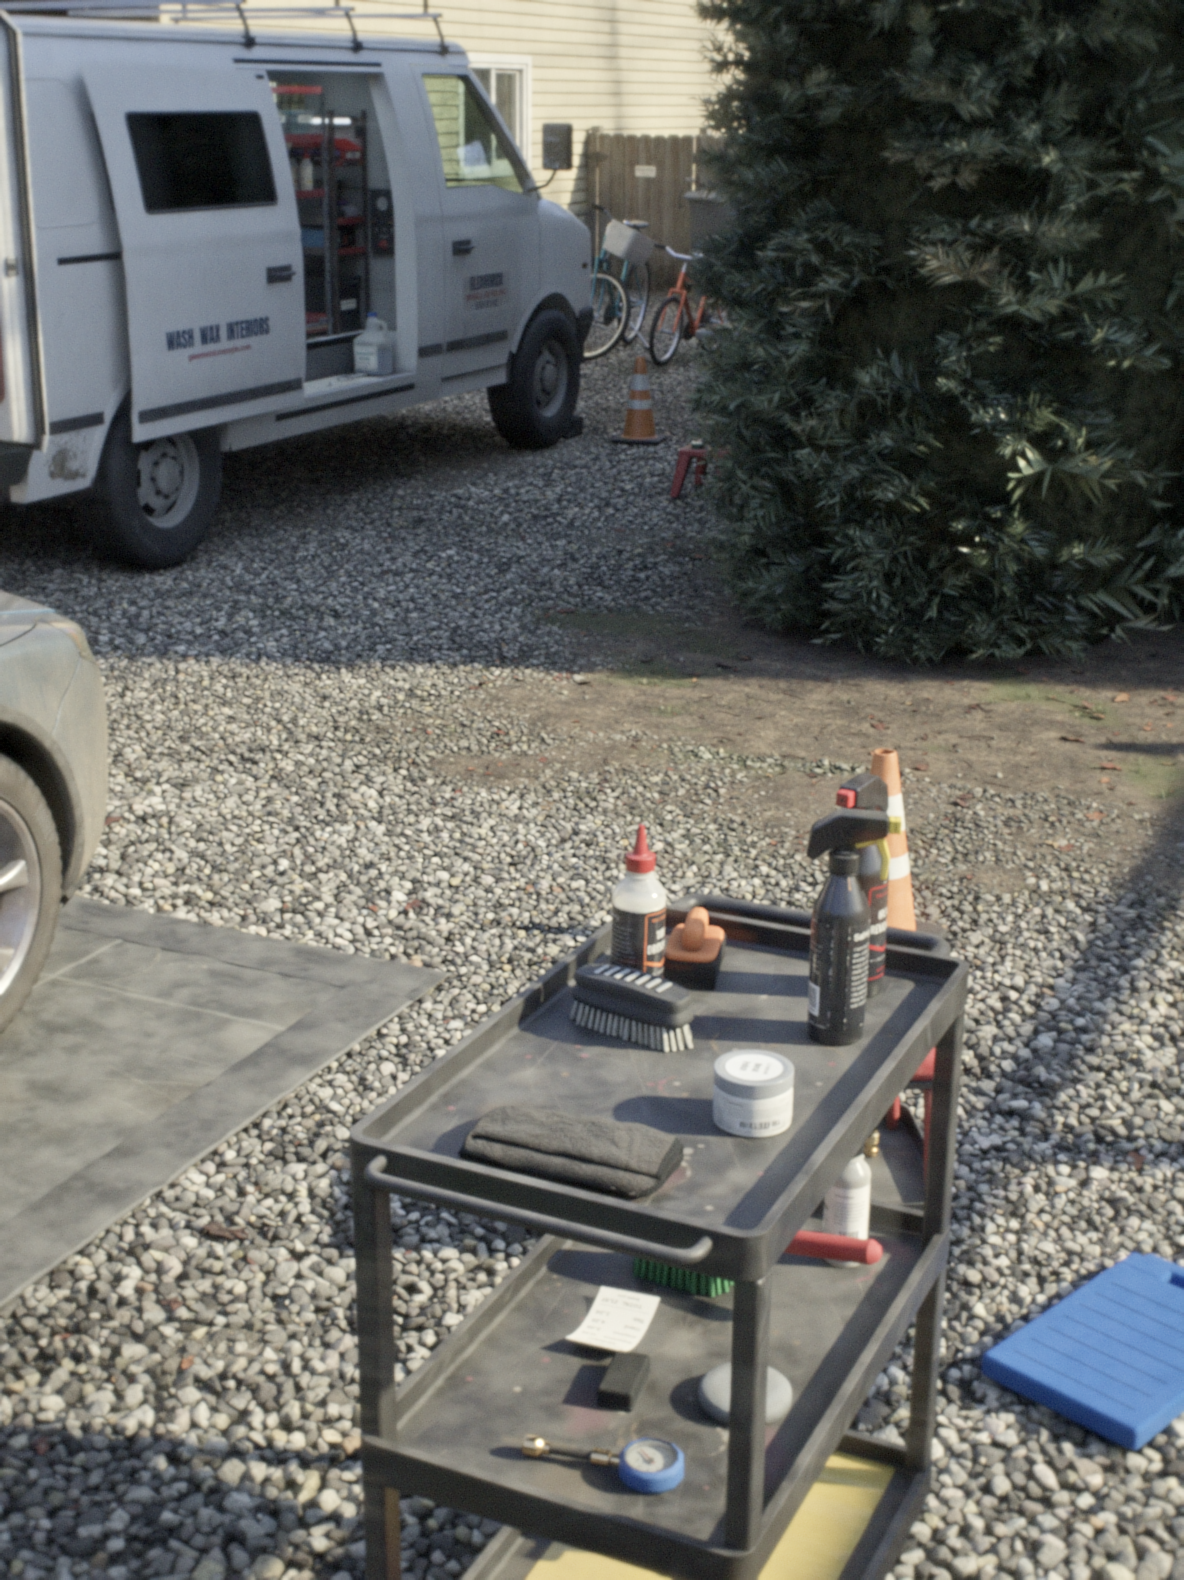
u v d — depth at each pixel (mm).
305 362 8745
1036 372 6672
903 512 6928
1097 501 6897
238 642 7254
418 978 4470
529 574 8268
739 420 7082
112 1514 2786
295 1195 3619
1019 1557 2742
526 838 5355
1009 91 6407
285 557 8539
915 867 5193
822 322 6941
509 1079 2202
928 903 4949
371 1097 3969
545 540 8932
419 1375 2229
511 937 4741
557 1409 2223
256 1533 2761
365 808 5575
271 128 8412
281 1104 3942
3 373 6649
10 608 4277
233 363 8274
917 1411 2601
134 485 7988
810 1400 2242
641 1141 2017
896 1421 3018
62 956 4572
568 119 19079
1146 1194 3647
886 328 6739
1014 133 6338
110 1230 3503
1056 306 6432
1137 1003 4423
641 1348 2333
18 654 4044
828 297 6662
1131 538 7091
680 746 6113
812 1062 2246
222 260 8111
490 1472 2120
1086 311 6652
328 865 5173
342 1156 3745
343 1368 3118
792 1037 2306
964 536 6900
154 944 4638
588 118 19452
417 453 11081
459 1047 2206
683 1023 2263
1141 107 6251
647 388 11356
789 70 6680
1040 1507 2833
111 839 5325
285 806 5565
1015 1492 2852
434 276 9829
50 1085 3983
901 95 6539
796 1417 2213
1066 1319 3179
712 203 18278
